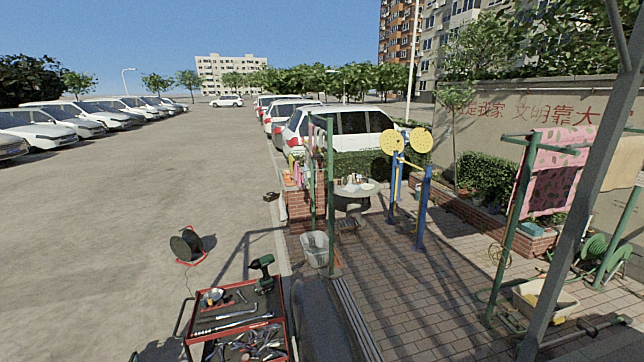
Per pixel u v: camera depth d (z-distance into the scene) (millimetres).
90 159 8498
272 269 3167
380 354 2046
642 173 2358
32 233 4042
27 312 2584
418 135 4665
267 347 1701
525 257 3317
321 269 3157
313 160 3781
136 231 4067
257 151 9364
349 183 3944
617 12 903
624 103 1049
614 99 1077
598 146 1144
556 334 2292
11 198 5403
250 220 4373
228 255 3447
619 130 1095
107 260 3371
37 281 3009
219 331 1466
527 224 3345
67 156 8935
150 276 3070
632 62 1015
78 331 2372
